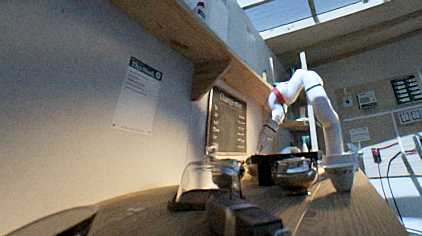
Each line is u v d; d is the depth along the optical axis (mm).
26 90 318
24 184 302
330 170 441
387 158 1814
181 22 624
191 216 292
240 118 1127
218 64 838
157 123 590
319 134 2233
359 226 241
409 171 1688
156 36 691
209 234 233
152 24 632
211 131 834
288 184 422
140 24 632
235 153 960
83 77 418
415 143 1773
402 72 2301
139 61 600
